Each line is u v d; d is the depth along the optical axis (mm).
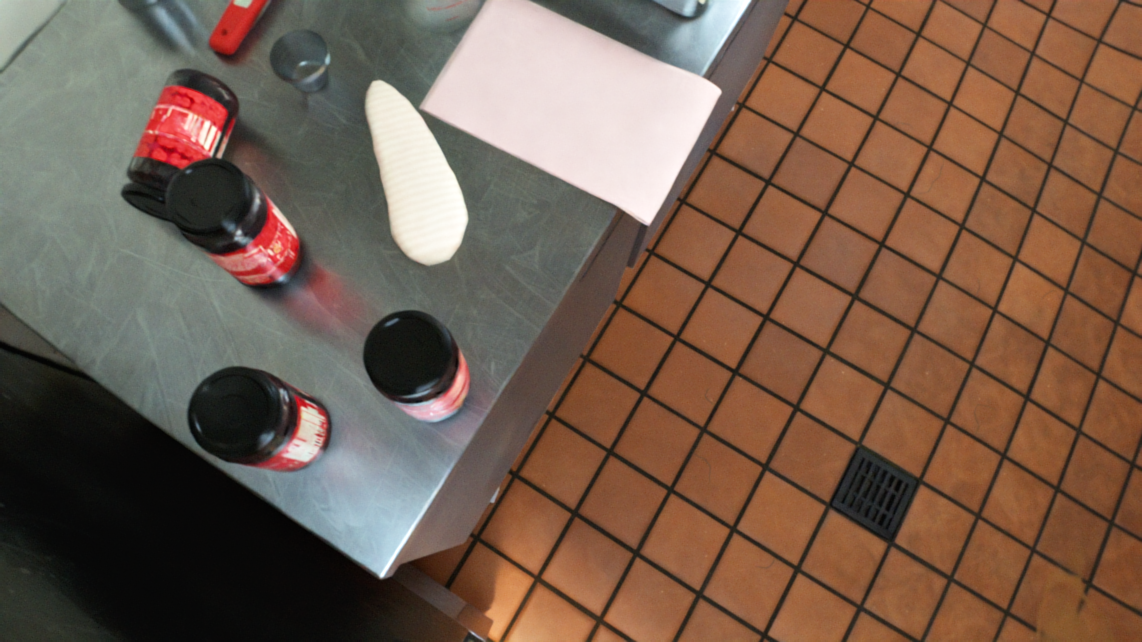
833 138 1711
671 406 1536
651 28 728
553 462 1501
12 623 348
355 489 604
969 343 1582
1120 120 1746
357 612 801
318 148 687
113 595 457
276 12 728
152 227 664
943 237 1649
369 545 592
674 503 1482
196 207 527
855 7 1813
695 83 704
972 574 1452
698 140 1168
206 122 630
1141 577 1450
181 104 619
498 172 684
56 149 685
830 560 1457
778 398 1545
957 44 1793
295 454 545
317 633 652
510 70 710
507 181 682
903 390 1552
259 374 495
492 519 1469
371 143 690
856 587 1444
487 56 714
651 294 1602
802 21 1800
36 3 723
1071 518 1482
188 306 644
